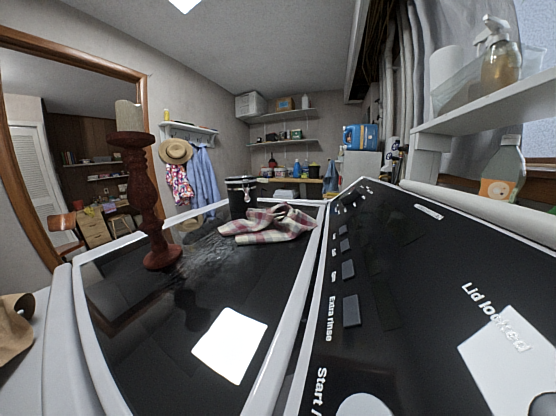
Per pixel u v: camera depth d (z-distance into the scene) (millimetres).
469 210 82
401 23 485
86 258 161
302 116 2025
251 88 1726
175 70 957
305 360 82
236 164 2210
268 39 876
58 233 893
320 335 94
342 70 1283
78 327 64
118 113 117
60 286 92
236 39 840
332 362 68
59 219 714
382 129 1161
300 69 1326
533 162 149
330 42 890
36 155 626
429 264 78
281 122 2193
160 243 197
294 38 871
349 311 95
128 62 588
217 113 1634
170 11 466
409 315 62
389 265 108
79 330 62
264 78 1500
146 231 172
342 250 186
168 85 948
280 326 114
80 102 908
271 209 392
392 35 619
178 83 1032
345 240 203
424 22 287
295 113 1899
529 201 146
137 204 157
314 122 2018
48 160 736
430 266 76
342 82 1535
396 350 51
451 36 243
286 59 1154
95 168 1516
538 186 123
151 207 181
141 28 501
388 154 888
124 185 1859
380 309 80
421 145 364
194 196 1333
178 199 1205
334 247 218
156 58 759
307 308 627
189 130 1274
